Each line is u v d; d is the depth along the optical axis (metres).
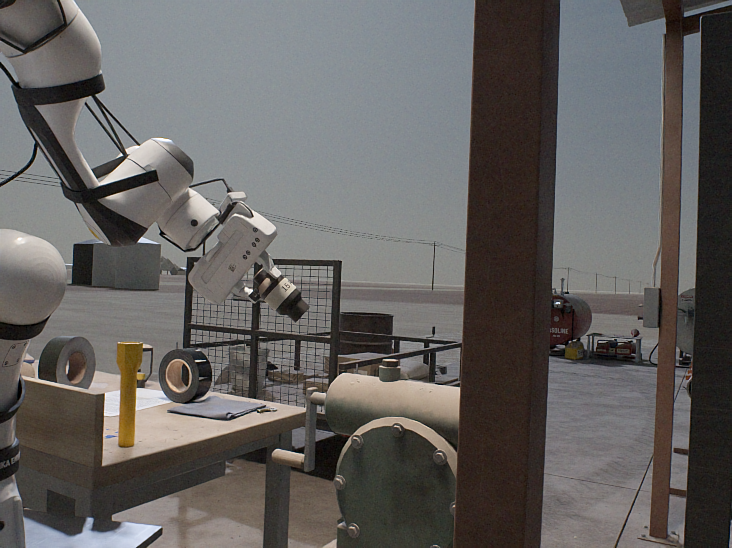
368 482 1.064
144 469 1.070
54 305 0.665
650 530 3.001
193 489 3.447
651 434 5.232
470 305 0.673
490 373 0.659
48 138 0.782
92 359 1.557
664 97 3.076
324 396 1.194
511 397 0.647
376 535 1.052
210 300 1.083
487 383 0.660
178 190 0.936
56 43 0.726
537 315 0.652
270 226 0.994
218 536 2.835
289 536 2.875
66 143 0.799
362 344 6.153
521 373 0.643
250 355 3.634
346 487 1.085
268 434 1.368
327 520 3.091
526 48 0.652
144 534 0.798
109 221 0.870
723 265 0.579
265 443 1.416
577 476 3.980
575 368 9.499
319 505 3.295
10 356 0.668
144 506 3.153
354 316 6.190
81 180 0.832
